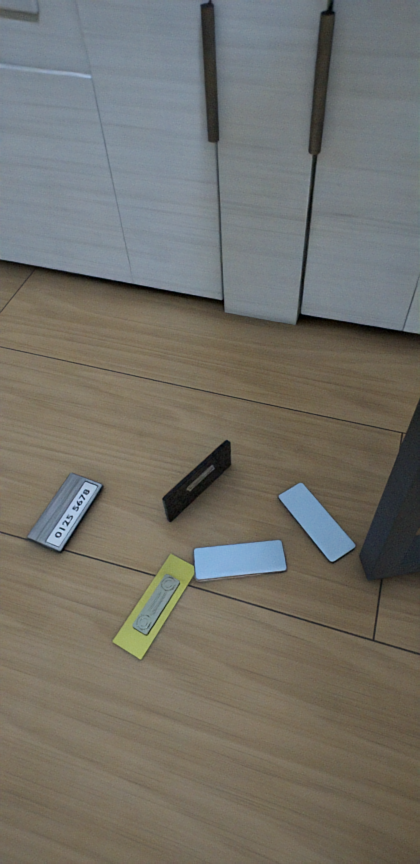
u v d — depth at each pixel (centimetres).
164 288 61.5
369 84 40.2
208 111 43.9
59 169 53.7
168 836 33.2
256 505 46.2
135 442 50.6
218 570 42.4
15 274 66.0
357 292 54.3
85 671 38.9
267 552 43.3
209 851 32.7
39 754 36.0
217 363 56.3
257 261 54.5
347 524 44.9
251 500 46.5
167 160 49.5
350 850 32.6
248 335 58.6
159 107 46.1
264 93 42.4
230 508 46.1
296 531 44.7
